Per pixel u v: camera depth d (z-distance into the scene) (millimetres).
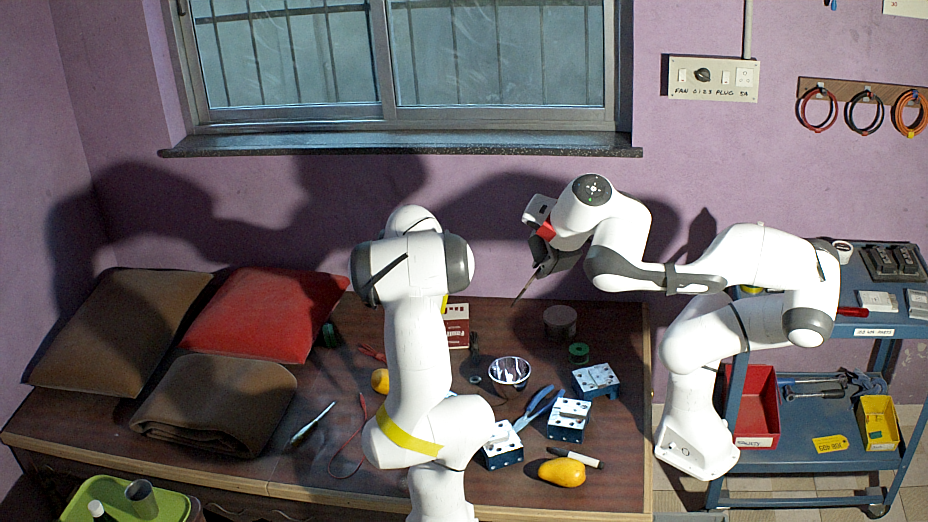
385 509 1759
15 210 2078
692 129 2037
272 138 2329
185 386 2013
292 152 2258
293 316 2199
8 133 2020
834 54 1844
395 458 1408
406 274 1327
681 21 1887
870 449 1975
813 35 1831
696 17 1874
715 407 2229
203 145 2338
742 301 1558
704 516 2102
